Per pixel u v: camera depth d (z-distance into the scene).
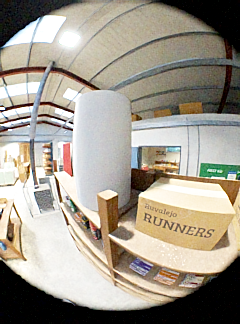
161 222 0.177
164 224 0.171
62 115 6.968
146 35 0.970
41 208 1.807
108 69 2.534
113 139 0.331
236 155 0.704
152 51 1.499
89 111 0.312
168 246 0.143
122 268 0.243
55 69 1.972
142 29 0.786
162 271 0.159
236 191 0.154
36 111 1.783
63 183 0.595
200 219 0.113
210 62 0.440
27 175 4.005
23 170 3.523
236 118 0.621
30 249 0.531
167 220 0.167
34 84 2.329
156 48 1.347
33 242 0.750
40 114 5.787
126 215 0.333
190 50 0.909
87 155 0.323
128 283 0.212
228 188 0.193
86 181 0.332
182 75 2.029
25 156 5.773
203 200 0.147
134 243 0.177
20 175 3.247
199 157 1.261
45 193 1.975
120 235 0.211
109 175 0.333
